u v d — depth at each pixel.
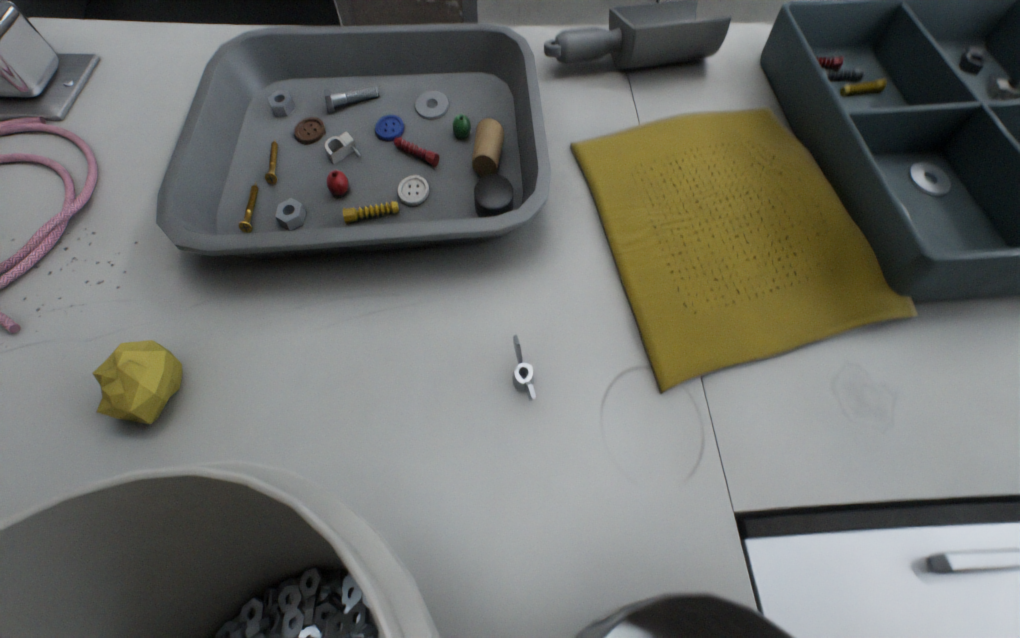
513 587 0.228
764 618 0.155
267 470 0.137
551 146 0.373
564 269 0.318
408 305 0.299
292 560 0.203
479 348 0.288
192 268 0.305
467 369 0.281
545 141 0.324
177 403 0.264
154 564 0.158
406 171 0.348
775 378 0.287
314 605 0.208
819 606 0.231
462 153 0.359
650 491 0.252
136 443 0.253
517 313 0.300
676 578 0.233
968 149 0.361
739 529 0.353
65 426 0.256
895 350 0.300
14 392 0.263
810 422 0.275
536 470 0.255
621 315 0.303
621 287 0.313
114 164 0.343
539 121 0.333
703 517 0.247
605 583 0.231
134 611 0.165
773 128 0.386
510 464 0.256
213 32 0.421
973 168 0.358
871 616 0.231
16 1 1.136
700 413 0.274
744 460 0.263
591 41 0.395
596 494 0.251
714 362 0.284
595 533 0.242
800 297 0.309
